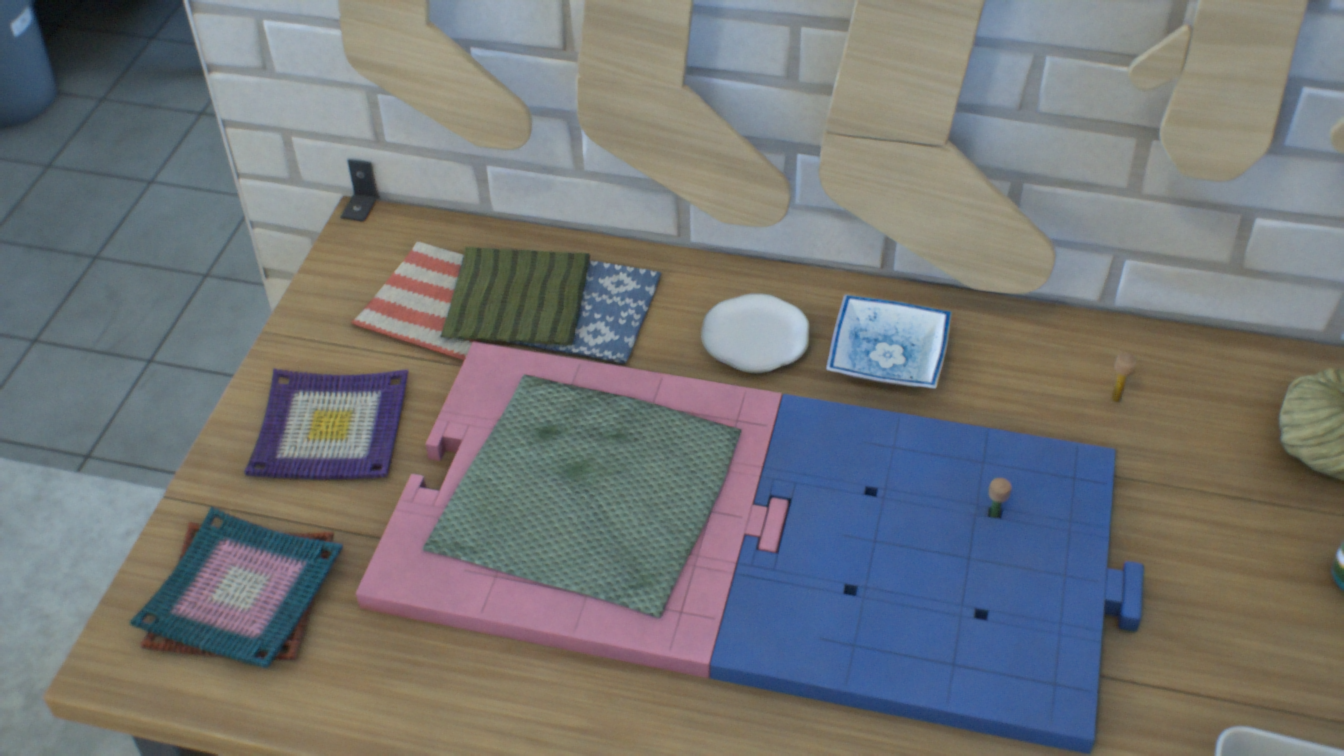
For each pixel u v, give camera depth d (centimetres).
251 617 121.4
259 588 123.3
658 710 116.6
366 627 122.0
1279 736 110.8
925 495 127.6
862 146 131.8
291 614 121.5
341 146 154.2
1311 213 132.4
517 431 132.5
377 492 131.3
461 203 156.0
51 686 118.8
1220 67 118.3
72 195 273.6
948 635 118.3
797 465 130.0
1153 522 127.8
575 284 146.7
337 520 129.3
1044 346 141.7
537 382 136.4
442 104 139.3
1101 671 118.2
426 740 115.1
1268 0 113.7
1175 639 120.1
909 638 118.2
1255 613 121.6
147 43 304.7
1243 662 118.6
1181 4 121.9
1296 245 135.1
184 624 121.0
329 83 148.9
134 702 117.7
